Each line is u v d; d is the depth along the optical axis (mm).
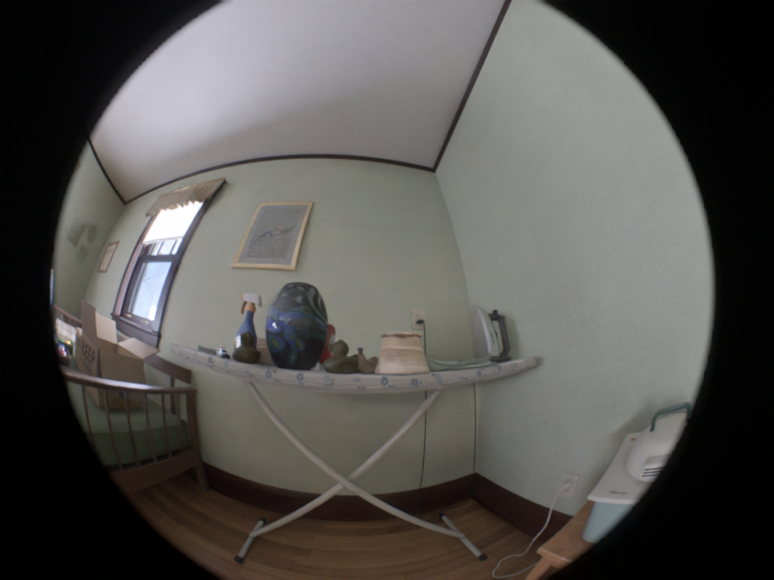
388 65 686
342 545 261
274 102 842
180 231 905
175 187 1054
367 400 769
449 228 1278
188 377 555
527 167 561
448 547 219
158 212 847
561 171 397
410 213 1265
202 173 1173
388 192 1322
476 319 666
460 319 1008
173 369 535
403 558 190
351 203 1211
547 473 283
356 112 1067
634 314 185
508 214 734
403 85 846
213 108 644
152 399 424
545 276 545
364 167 1421
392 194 1319
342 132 1233
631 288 200
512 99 483
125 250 656
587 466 153
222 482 380
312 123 1112
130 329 496
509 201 716
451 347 935
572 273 423
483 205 923
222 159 1178
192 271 816
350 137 1287
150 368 500
